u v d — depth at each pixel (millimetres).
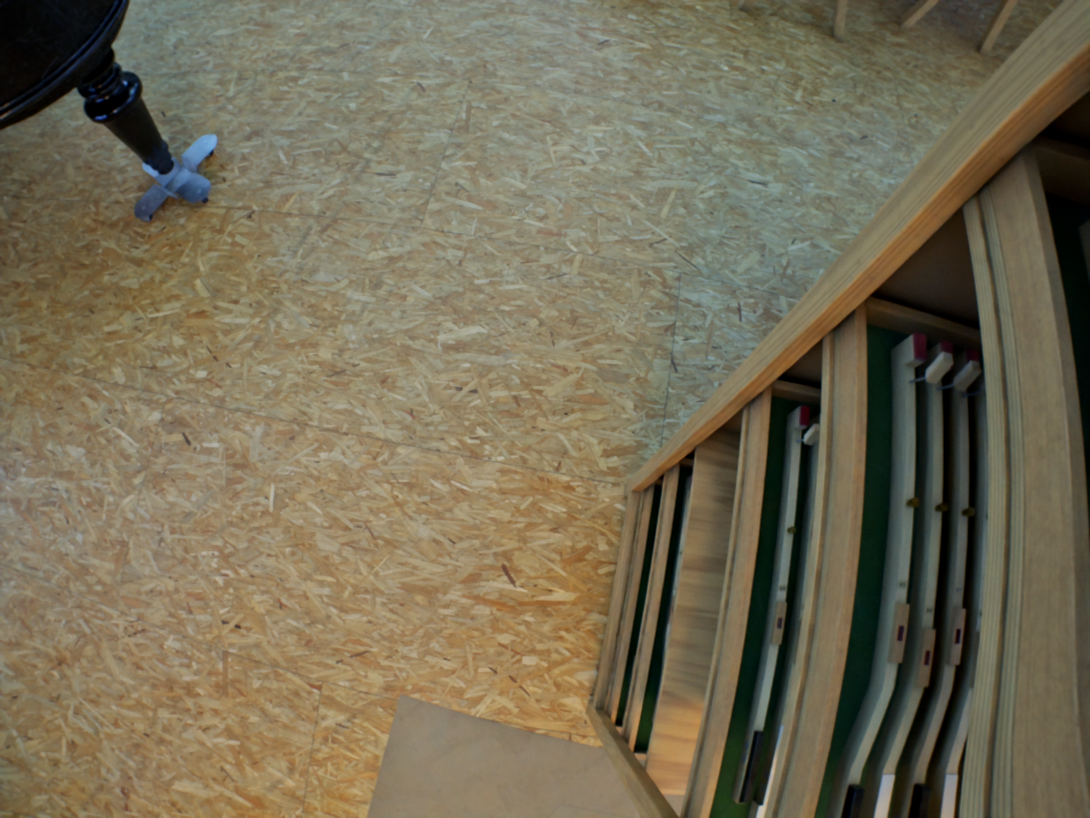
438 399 1690
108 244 1817
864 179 1956
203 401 1671
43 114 1999
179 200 1864
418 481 1627
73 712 1400
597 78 2031
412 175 1890
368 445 1650
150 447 1629
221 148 1926
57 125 1981
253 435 1648
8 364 1688
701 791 620
